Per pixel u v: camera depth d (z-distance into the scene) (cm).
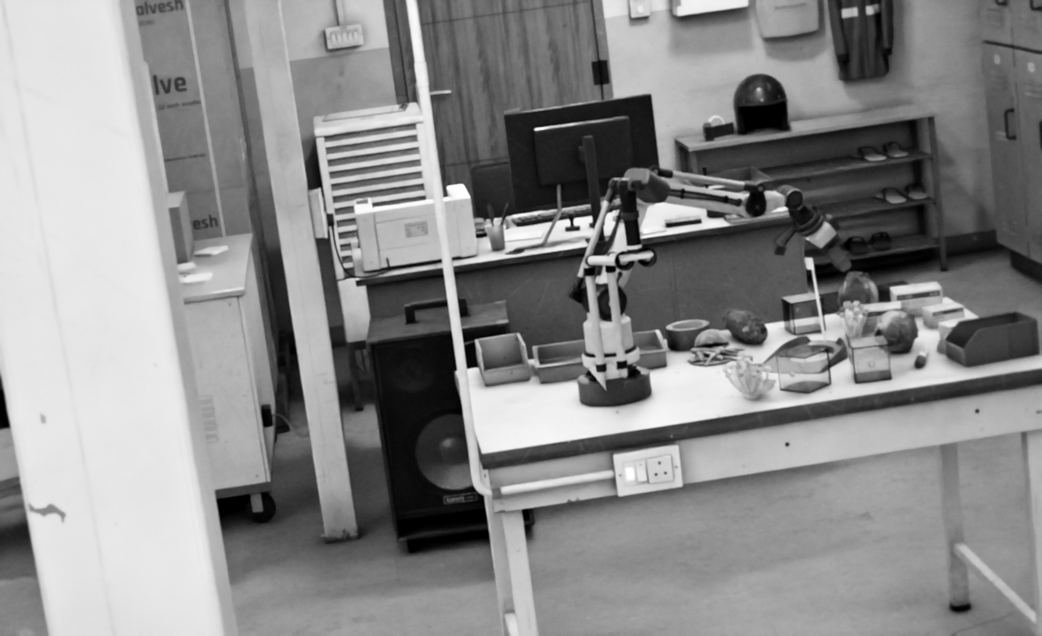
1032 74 797.2
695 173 860.9
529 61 876.3
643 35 878.7
